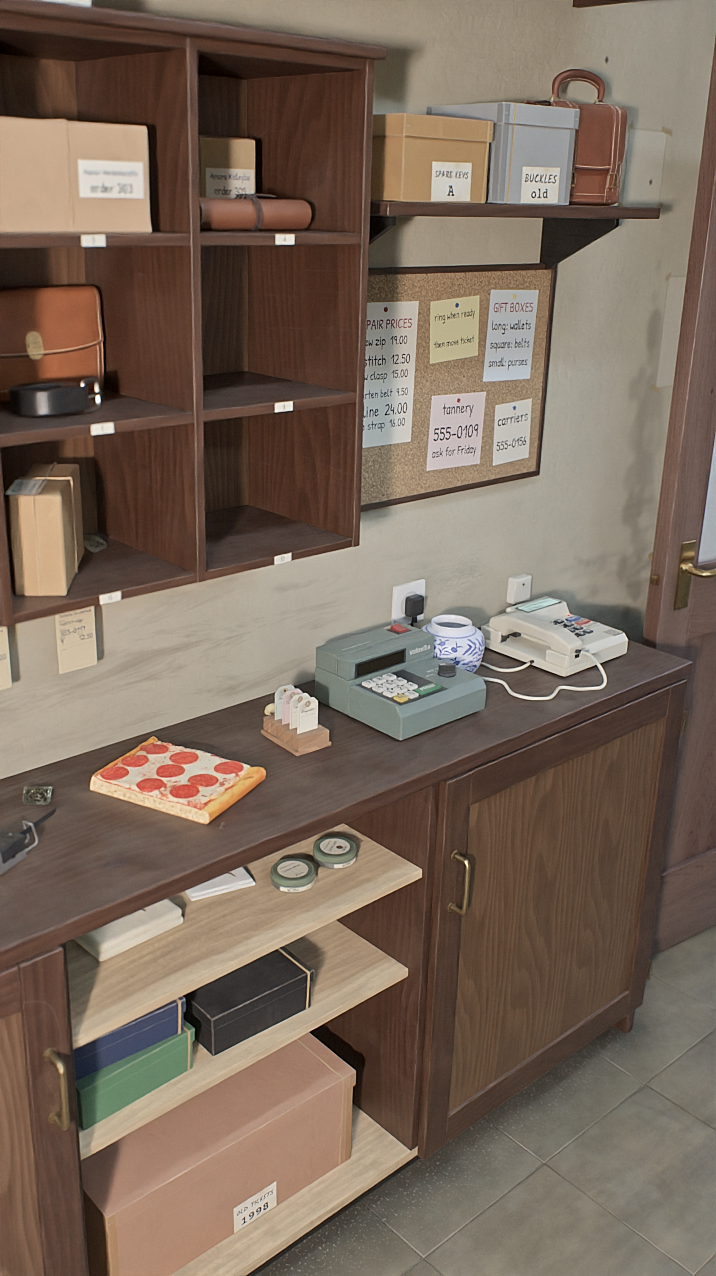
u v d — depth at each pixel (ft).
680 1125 7.817
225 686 6.735
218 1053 6.022
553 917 7.392
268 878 6.321
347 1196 6.788
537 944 7.352
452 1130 7.244
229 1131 6.350
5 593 4.638
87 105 5.100
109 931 5.669
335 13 5.968
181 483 5.194
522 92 7.005
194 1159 6.160
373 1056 7.186
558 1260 6.800
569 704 6.938
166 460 5.243
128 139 4.546
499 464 7.756
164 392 5.138
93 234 4.475
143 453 5.373
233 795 5.665
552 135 6.331
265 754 6.219
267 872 6.377
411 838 6.461
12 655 5.748
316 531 5.957
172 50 4.573
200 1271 6.286
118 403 5.159
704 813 9.412
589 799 7.286
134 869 5.138
